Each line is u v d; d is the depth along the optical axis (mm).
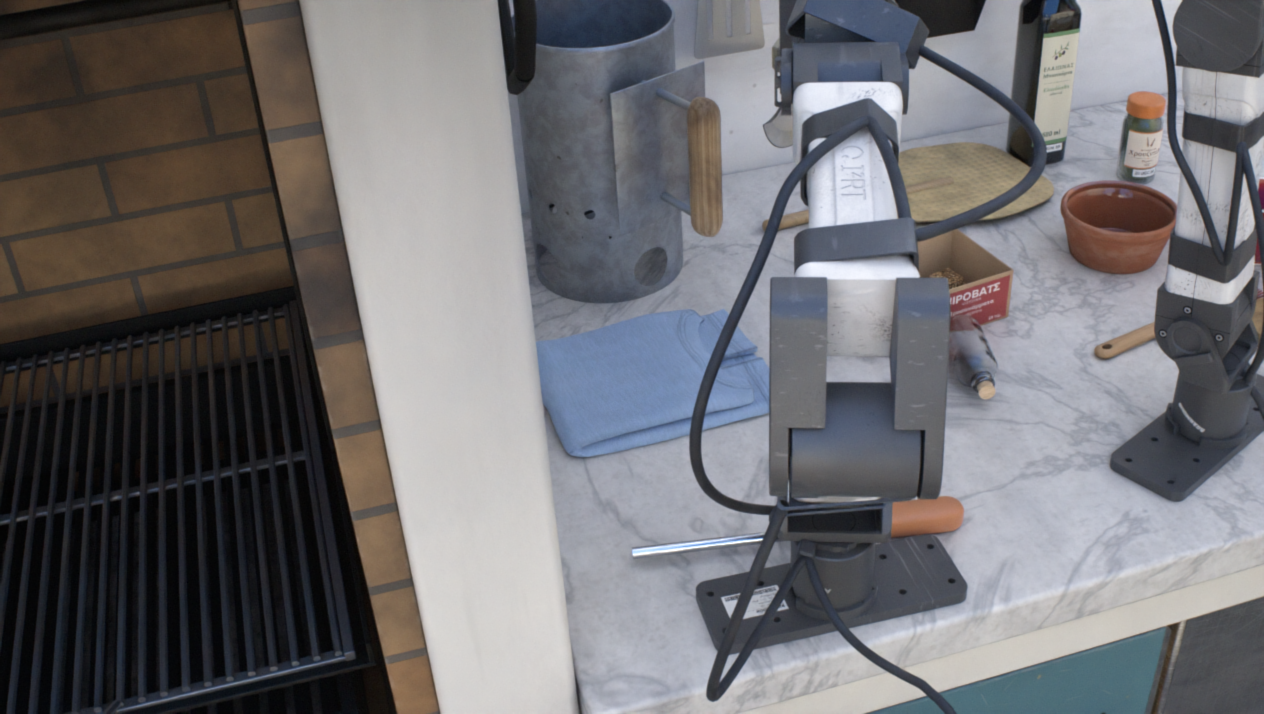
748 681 980
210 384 1281
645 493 1154
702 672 984
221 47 1297
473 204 751
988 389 1206
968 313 1313
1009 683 1128
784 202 758
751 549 1088
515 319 798
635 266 1465
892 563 1050
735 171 1640
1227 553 1062
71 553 1412
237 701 1224
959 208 1502
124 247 1376
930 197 1531
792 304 683
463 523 868
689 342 1311
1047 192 1520
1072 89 1553
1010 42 1651
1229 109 996
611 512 1136
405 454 827
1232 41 953
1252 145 1006
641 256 1482
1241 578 1137
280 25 679
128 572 1277
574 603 1050
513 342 806
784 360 690
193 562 1284
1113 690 1177
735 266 1452
